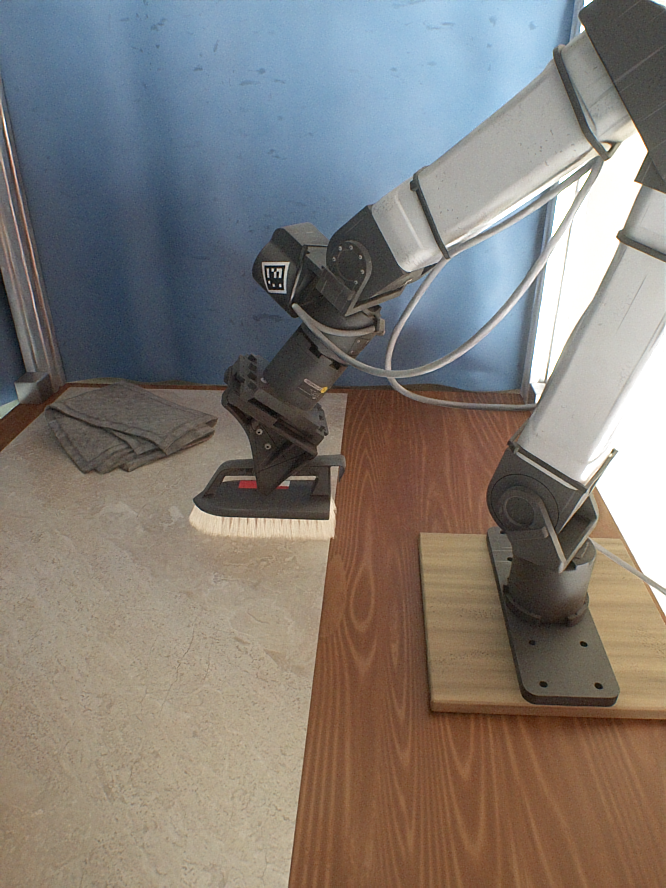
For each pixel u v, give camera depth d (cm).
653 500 105.4
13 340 91.0
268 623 52.1
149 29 74.3
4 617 52.5
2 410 99.0
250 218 85.8
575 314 91.0
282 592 55.4
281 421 55.8
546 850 36.0
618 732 43.0
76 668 47.8
